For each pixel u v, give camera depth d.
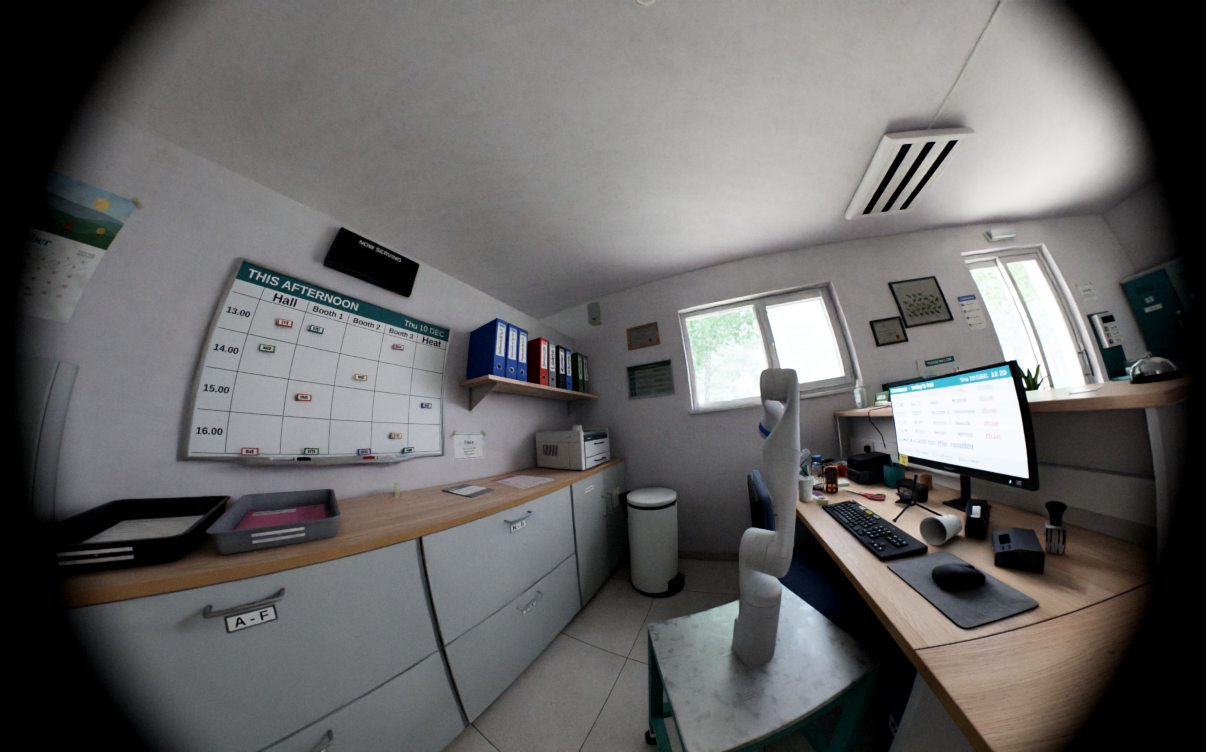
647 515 1.253
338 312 0.607
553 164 0.905
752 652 0.266
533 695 0.476
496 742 0.276
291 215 0.401
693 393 1.803
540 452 1.540
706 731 0.151
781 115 0.570
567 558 1.004
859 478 0.702
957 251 0.698
